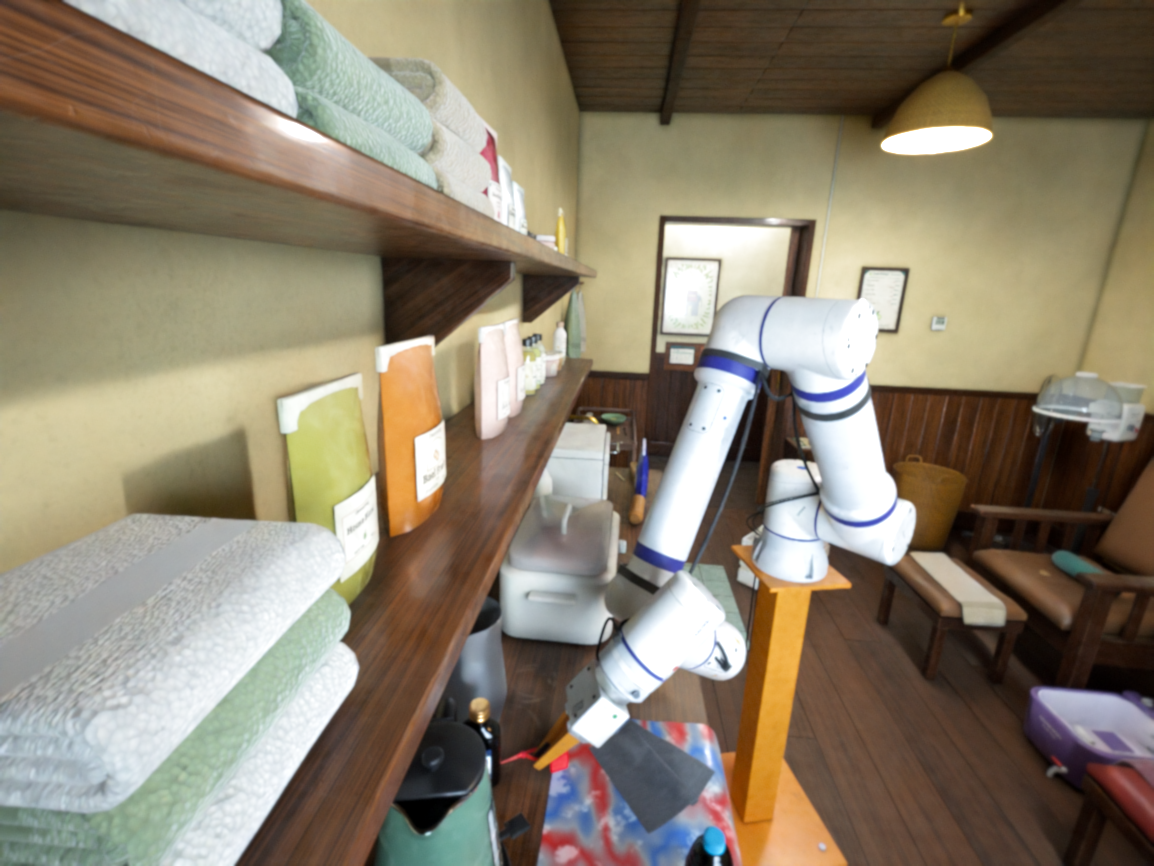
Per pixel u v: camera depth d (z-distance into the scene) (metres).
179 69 0.146
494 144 0.915
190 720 0.224
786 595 1.443
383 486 0.606
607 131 3.399
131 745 0.196
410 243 0.467
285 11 0.286
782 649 1.489
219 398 0.495
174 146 0.146
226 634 0.250
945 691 2.243
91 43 0.122
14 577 0.275
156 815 0.212
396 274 0.794
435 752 0.596
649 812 0.786
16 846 0.211
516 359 1.160
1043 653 2.510
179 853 0.233
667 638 0.775
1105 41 2.219
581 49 2.484
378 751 0.334
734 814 1.669
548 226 2.387
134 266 0.402
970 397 3.602
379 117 0.370
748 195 3.418
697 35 2.304
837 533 1.275
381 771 0.321
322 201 0.223
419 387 0.622
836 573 1.434
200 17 0.212
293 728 0.304
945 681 2.302
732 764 1.845
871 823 1.670
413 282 0.795
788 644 1.488
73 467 0.366
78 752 0.194
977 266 3.401
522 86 1.693
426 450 0.629
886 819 1.685
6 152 0.148
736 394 0.985
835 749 1.937
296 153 0.198
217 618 0.253
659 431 5.191
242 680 0.272
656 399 5.115
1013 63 2.459
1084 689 2.286
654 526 0.982
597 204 3.513
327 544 0.337
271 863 0.268
